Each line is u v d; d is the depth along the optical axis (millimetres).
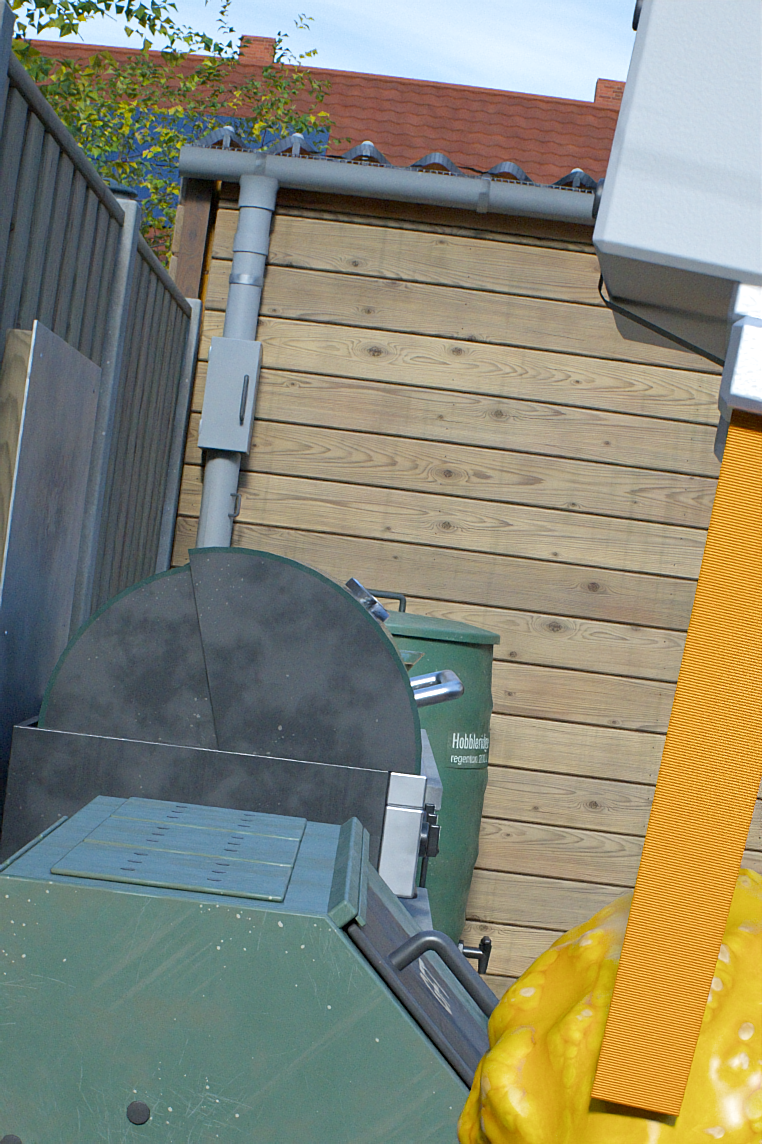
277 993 1762
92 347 4538
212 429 6359
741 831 358
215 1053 1765
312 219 6477
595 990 389
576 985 395
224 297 6479
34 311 3745
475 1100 405
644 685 6600
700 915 362
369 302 6492
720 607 350
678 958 364
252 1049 1765
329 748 3419
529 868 6633
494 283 6496
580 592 6574
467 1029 1978
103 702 3421
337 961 1762
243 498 6528
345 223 6480
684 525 6570
